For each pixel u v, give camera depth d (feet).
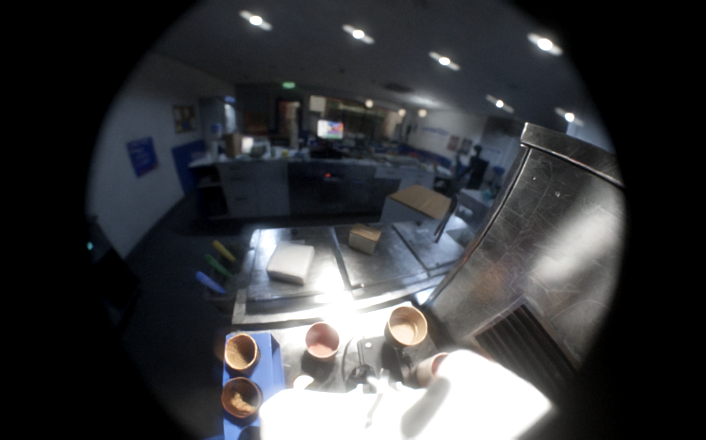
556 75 1.900
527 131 0.551
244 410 0.408
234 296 1.263
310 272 1.583
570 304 0.352
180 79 4.466
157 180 4.659
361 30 3.901
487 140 10.455
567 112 3.021
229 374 0.541
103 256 1.332
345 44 5.137
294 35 4.306
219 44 3.788
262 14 2.633
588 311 0.257
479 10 1.527
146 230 4.028
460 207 5.793
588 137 1.852
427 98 11.721
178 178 6.276
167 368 1.515
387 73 8.178
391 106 18.060
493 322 0.732
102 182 1.791
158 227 4.785
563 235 0.435
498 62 3.187
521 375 0.469
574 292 0.347
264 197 6.040
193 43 2.965
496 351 0.689
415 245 2.222
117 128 1.969
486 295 0.859
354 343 1.131
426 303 1.466
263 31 3.674
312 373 0.882
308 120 16.772
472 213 5.282
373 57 6.198
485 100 7.198
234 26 2.883
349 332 1.209
